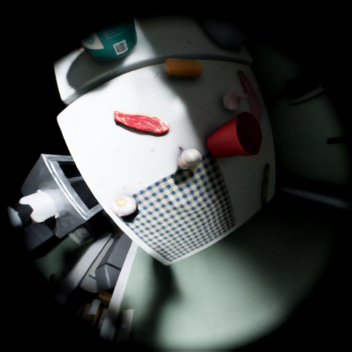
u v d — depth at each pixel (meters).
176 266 0.348
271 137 0.244
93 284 0.496
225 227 0.286
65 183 0.236
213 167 0.212
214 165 0.212
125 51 0.080
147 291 0.250
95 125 0.127
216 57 0.136
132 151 0.163
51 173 0.185
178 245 0.256
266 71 0.173
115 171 0.164
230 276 0.223
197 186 0.216
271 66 0.146
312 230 0.170
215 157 0.205
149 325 0.123
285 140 0.277
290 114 0.203
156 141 0.170
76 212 0.251
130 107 0.137
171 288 0.249
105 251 0.921
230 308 0.131
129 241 1.127
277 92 0.196
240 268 0.233
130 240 1.158
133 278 0.324
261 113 0.199
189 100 0.160
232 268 0.247
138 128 0.145
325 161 0.148
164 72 0.127
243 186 0.258
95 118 0.123
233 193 0.254
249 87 0.162
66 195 0.225
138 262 0.427
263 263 0.204
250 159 0.239
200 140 0.190
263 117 0.215
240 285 0.181
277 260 0.183
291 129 0.230
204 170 0.209
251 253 0.262
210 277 0.250
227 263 0.275
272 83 0.189
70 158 0.294
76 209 0.248
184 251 0.272
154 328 0.114
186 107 0.163
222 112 0.183
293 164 0.284
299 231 0.205
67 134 0.110
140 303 0.200
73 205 0.241
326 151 0.136
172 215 0.221
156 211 0.208
